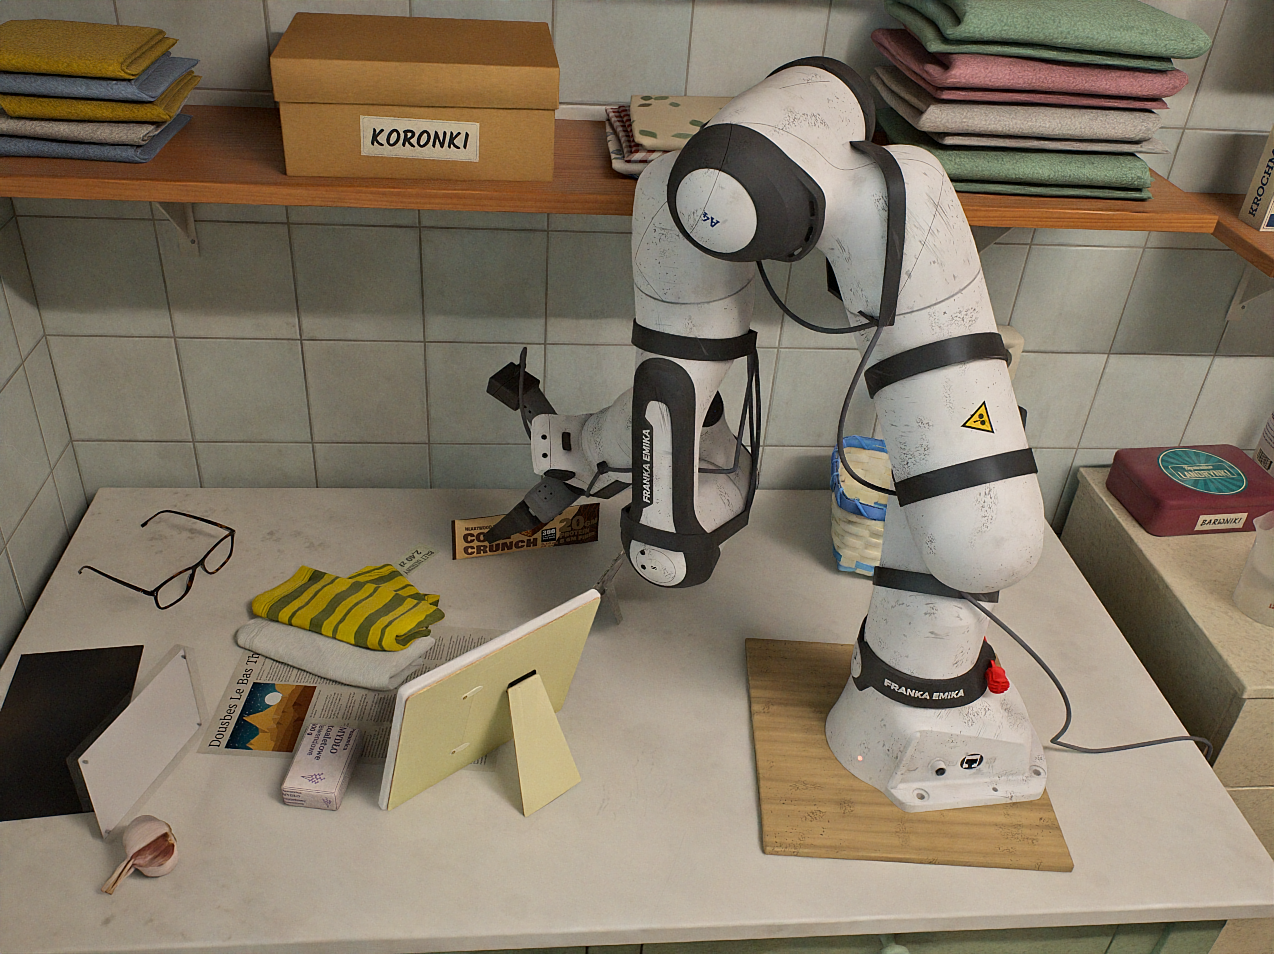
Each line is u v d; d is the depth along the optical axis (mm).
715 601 1355
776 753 1142
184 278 1344
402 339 1414
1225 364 1545
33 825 1026
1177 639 1371
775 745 1151
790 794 1099
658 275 961
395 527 1438
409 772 1032
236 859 1010
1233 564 1420
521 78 1034
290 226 1320
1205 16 1278
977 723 1079
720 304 972
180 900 972
